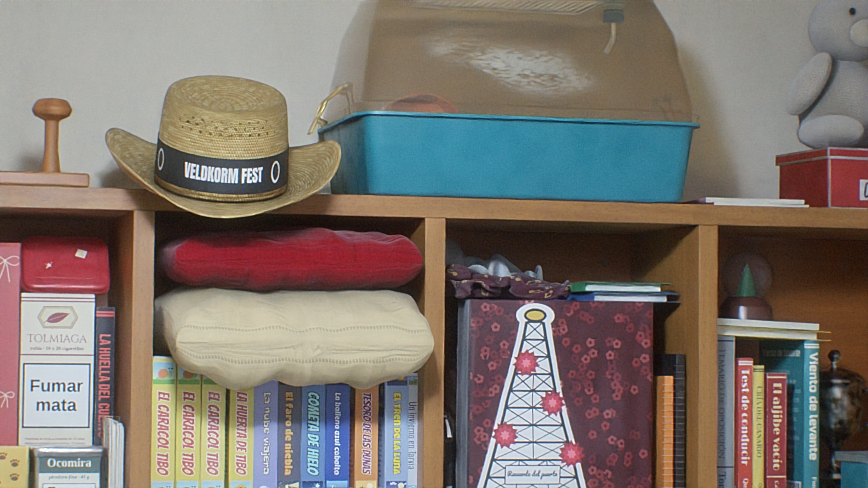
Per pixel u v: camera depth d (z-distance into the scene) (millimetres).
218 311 2735
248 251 2774
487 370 2942
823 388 3223
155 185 2812
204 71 3103
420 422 2896
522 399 2954
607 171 2946
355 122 2917
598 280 3227
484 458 2934
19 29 3042
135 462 2786
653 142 2959
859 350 3325
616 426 2979
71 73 3057
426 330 2779
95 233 3049
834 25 3149
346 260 2802
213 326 2715
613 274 3233
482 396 2941
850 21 3145
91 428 2873
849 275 3326
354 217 2906
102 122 3065
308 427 2876
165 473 2827
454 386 3016
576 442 2965
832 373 3223
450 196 2900
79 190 2784
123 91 3074
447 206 2902
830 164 3063
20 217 2977
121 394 2878
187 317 2714
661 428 3011
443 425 2888
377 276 2813
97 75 3066
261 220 2992
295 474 2873
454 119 2889
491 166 2906
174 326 2727
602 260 3227
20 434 2851
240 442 2855
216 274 2769
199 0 3106
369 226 3111
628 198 2957
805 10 3334
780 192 3188
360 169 2916
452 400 3015
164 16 3093
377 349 2762
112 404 2926
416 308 2848
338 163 2815
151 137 3081
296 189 2852
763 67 3313
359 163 2918
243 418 2857
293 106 3132
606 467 2973
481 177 2904
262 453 2862
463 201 2907
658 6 3276
